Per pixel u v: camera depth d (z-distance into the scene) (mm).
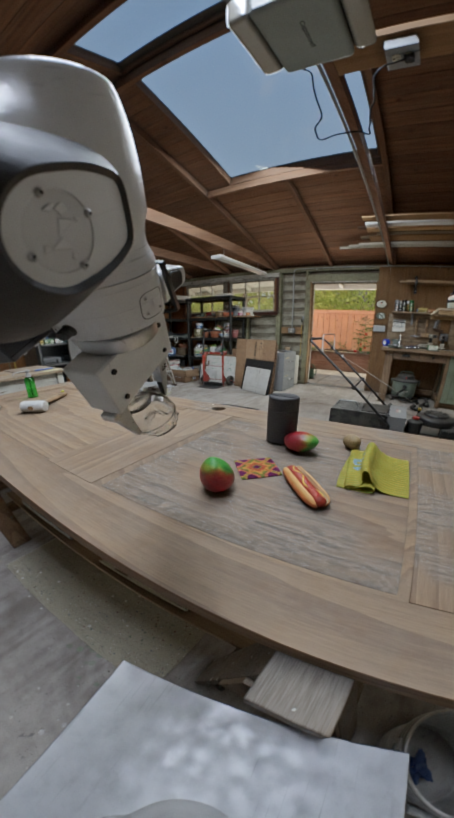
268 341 3710
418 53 367
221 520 438
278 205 2546
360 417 2151
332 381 4916
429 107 1032
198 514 453
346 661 192
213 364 4733
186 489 530
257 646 359
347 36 313
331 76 540
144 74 967
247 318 4732
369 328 6125
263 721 206
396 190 1967
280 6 242
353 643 211
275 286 4267
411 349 3067
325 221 2721
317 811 100
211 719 209
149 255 158
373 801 103
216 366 4709
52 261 74
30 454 635
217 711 220
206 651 635
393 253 3024
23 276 65
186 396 3768
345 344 6556
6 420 915
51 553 1001
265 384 3806
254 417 948
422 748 306
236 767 151
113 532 386
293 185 2156
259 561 338
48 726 359
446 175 1616
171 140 1678
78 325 165
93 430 836
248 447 728
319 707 163
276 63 434
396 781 120
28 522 1184
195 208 2754
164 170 2089
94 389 211
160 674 550
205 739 183
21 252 62
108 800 105
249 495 512
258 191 2339
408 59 388
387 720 395
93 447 693
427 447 688
